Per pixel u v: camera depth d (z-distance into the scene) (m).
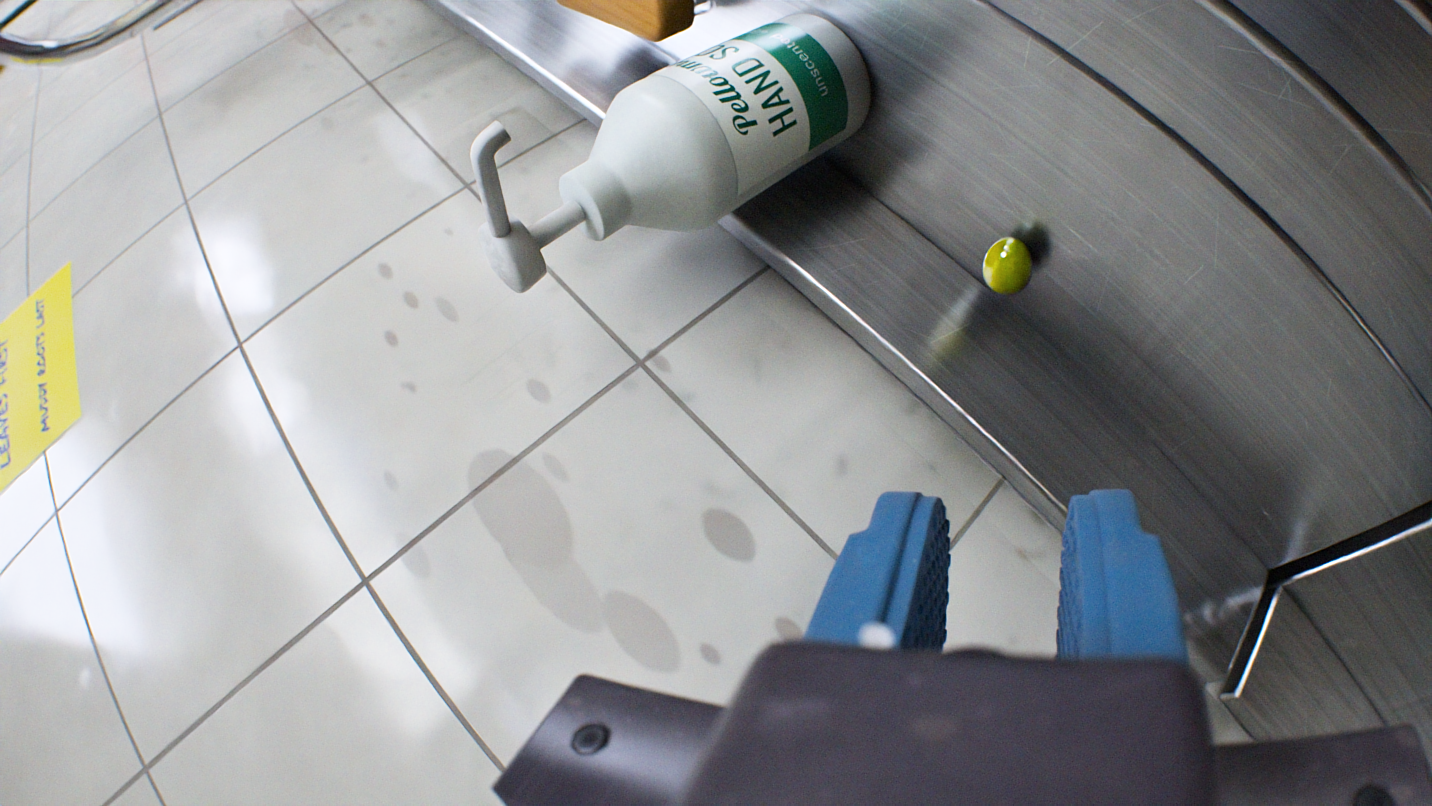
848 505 0.253
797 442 0.264
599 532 0.241
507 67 0.374
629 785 0.055
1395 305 0.132
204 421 0.247
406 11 0.411
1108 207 0.214
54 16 0.487
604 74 0.348
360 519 0.234
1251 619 0.232
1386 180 0.116
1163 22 0.153
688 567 0.237
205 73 0.379
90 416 0.240
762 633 0.227
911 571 0.085
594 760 0.059
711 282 0.300
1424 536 0.146
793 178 0.315
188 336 0.267
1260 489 0.216
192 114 0.353
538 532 0.239
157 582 0.208
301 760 0.186
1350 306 0.148
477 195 0.318
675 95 0.221
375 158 0.330
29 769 0.150
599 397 0.268
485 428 0.258
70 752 0.162
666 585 0.233
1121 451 0.254
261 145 0.335
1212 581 0.226
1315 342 0.165
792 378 0.278
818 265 0.289
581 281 0.295
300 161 0.328
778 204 0.305
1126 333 0.240
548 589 0.229
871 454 0.264
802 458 0.261
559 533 0.240
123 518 0.219
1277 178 0.151
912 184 0.289
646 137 0.222
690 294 0.296
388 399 0.260
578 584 0.231
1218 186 0.170
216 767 0.177
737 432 0.265
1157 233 0.202
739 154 0.232
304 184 0.319
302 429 0.250
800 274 0.288
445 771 0.193
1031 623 0.232
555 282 0.294
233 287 0.283
